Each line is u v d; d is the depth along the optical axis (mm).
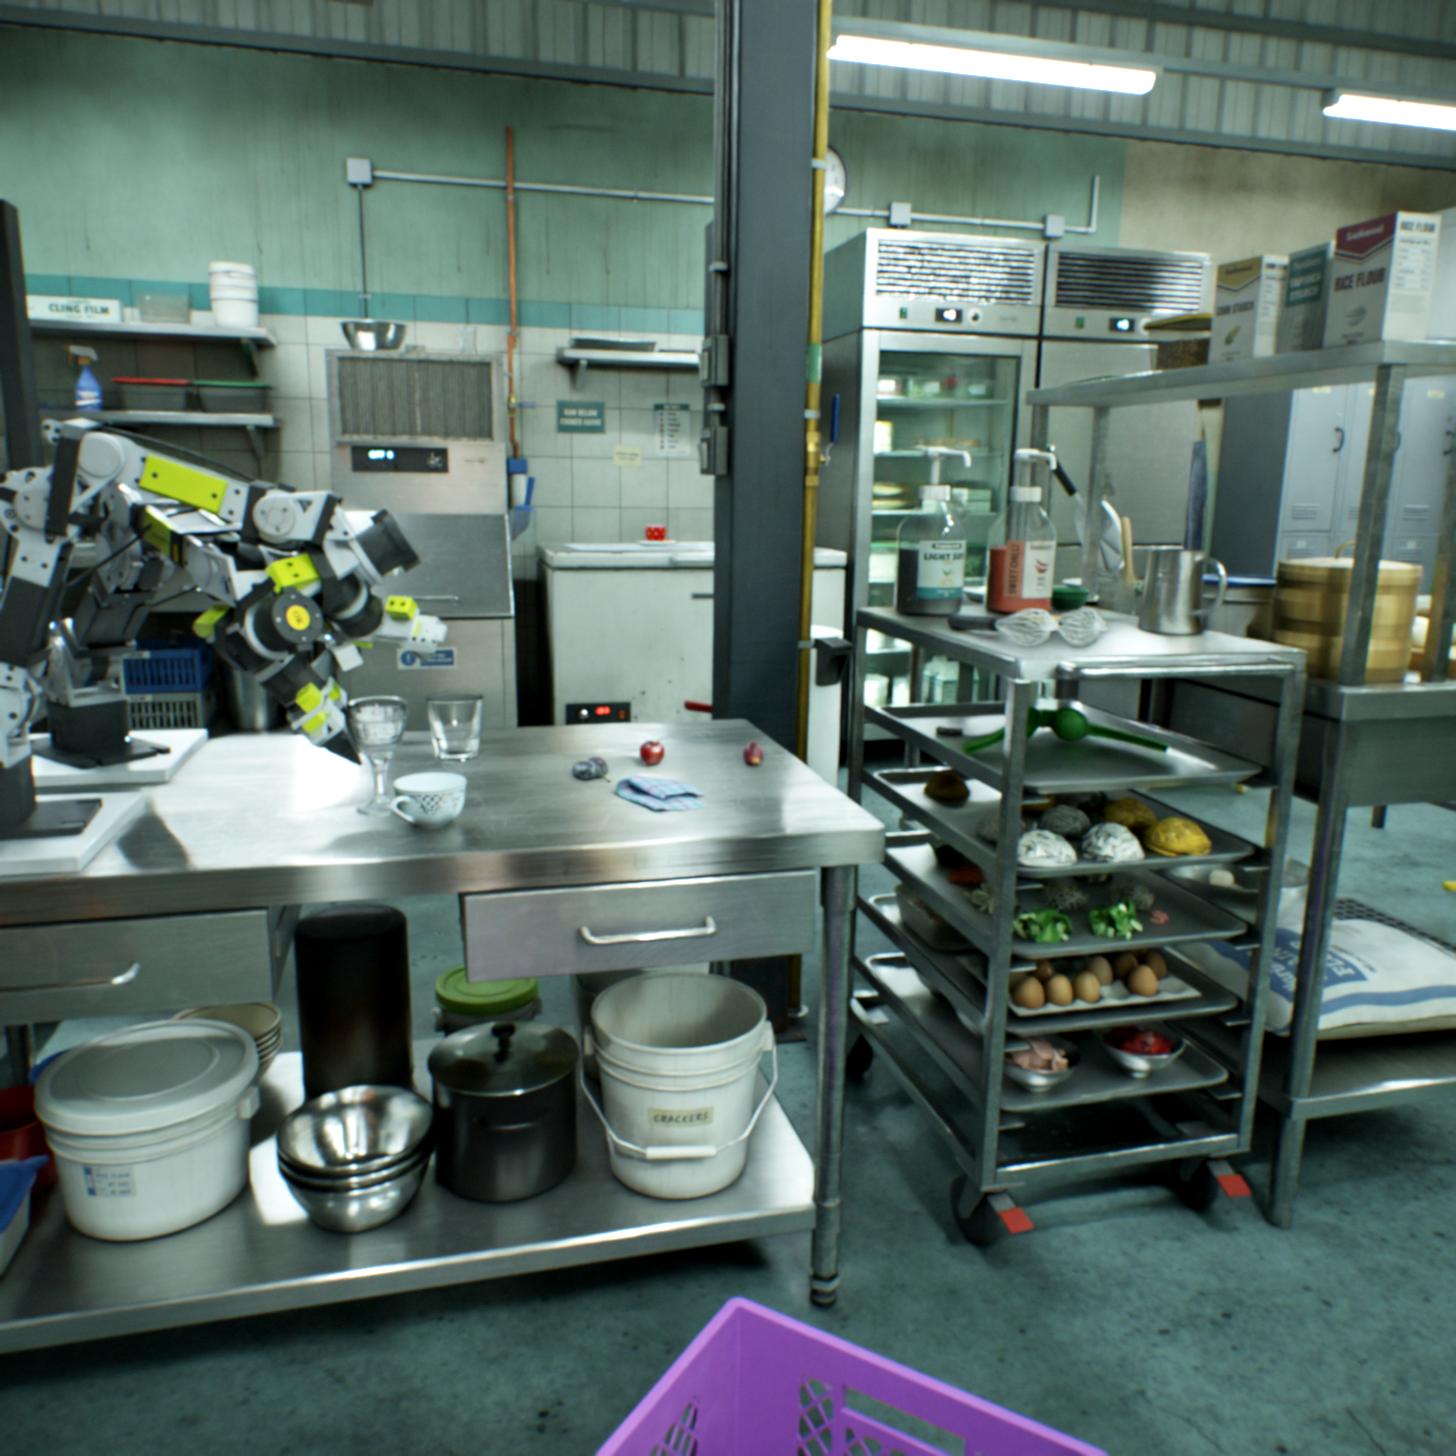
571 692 4178
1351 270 1603
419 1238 1475
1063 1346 1527
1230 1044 1899
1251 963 1704
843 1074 1522
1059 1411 1419
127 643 1609
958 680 2127
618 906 1353
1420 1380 1478
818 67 2042
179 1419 1386
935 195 4866
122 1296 1363
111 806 1397
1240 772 1624
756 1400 1244
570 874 1339
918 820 1855
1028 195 4968
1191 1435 1387
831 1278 1586
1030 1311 1590
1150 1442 1376
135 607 1553
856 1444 1366
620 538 4830
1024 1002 1685
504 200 4448
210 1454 1337
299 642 1288
